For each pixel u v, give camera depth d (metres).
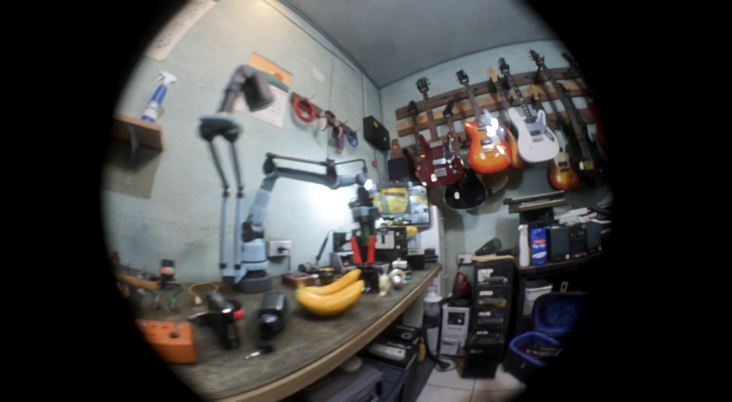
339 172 1.272
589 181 0.635
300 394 0.369
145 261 0.330
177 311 0.245
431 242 1.231
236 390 0.110
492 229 1.208
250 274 0.527
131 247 0.293
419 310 1.176
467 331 0.899
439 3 0.944
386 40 1.429
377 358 0.656
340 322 0.352
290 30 1.003
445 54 1.517
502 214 1.175
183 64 0.454
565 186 0.781
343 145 1.257
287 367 0.185
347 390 0.378
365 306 0.445
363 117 1.688
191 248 0.491
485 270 0.900
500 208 1.192
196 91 0.530
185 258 0.463
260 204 0.595
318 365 0.205
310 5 1.016
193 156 0.536
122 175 0.286
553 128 0.916
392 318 0.406
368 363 0.620
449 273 1.356
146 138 0.324
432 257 1.007
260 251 0.571
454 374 0.715
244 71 0.259
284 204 0.876
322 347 0.250
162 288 0.194
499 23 0.943
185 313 0.252
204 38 0.509
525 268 0.679
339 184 0.602
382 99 2.094
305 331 0.303
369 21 1.218
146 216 0.363
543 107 0.905
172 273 0.215
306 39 1.141
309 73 1.138
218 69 0.606
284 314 0.315
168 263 0.223
